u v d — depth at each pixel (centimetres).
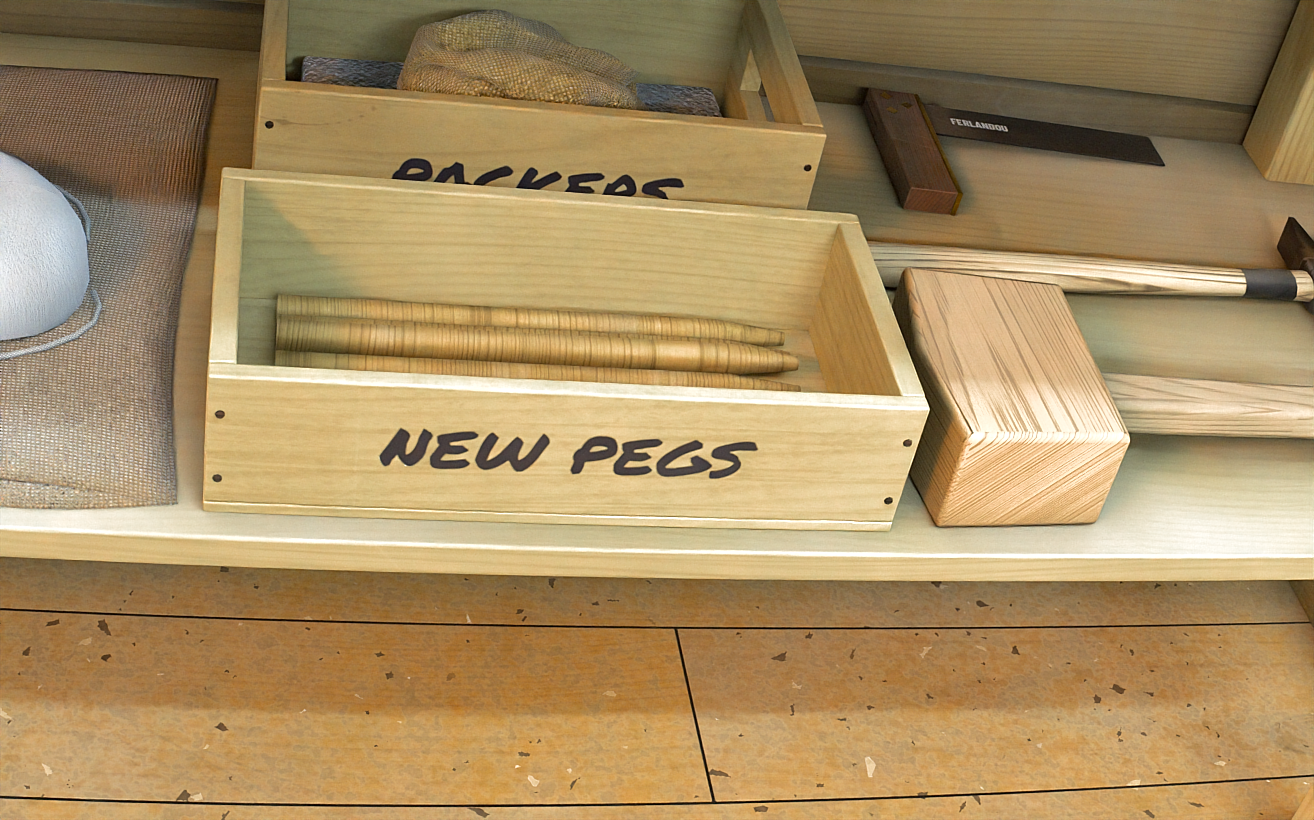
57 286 82.1
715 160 96.0
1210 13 125.2
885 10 118.2
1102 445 90.7
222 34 105.9
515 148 92.2
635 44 109.0
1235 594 143.3
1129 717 129.6
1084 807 121.7
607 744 114.6
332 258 88.3
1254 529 97.6
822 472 86.0
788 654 125.3
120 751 102.3
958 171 117.9
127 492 76.6
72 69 99.6
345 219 87.2
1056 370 93.7
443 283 91.0
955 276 97.8
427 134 90.3
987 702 127.0
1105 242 116.1
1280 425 100.4
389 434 77.8
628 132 93.5
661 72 110.6
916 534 90.0
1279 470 102.3
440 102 89.5
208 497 77.0
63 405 79.3
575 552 82.7
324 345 84.8
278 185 85.1
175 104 99.6
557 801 109.9
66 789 99.0
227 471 76.5
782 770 117.1
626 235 92.4
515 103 91.2
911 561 89.0
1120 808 122.5
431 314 89.3
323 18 102.1
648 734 116.2
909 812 117.3
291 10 101.2
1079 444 90.1
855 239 94.7
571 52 101.1
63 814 97.6
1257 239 121.8
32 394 79.2
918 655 128.7
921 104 120.0
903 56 120.6
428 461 79.2
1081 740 126.5
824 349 96.5
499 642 118.5
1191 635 138.2
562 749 113.2
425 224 88.7
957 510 90.2
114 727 103.5
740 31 109.9
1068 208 118.1
